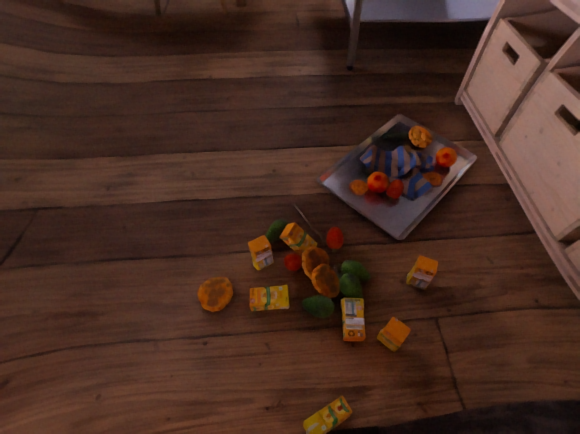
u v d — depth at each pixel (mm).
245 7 2006
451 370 846
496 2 1575
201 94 1486
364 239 1065
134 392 797
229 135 1333
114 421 766
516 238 1080
